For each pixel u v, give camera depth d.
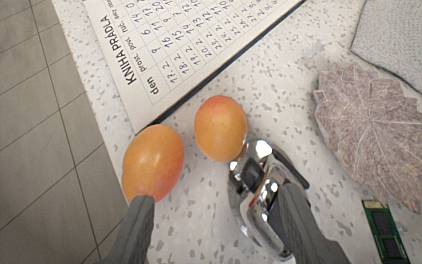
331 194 0.150
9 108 0.918
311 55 0.222
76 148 0.824
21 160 0.798
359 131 0.170
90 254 0.645
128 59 0.208
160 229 0.138
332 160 0.163
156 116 0.174
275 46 0.230
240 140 0.142
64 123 0.881
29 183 0.754
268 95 0.195
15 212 0.705
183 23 0.237
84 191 0.741
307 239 0.069
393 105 0.182
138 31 0.230
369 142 0.165
